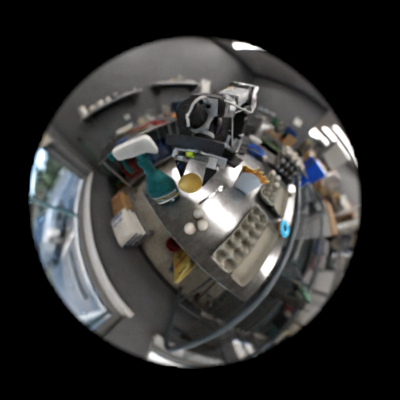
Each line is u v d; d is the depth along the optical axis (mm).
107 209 781
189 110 90
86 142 420
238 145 327
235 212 319
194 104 81
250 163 450
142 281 517
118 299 174
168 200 290
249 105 120
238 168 421
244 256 220
